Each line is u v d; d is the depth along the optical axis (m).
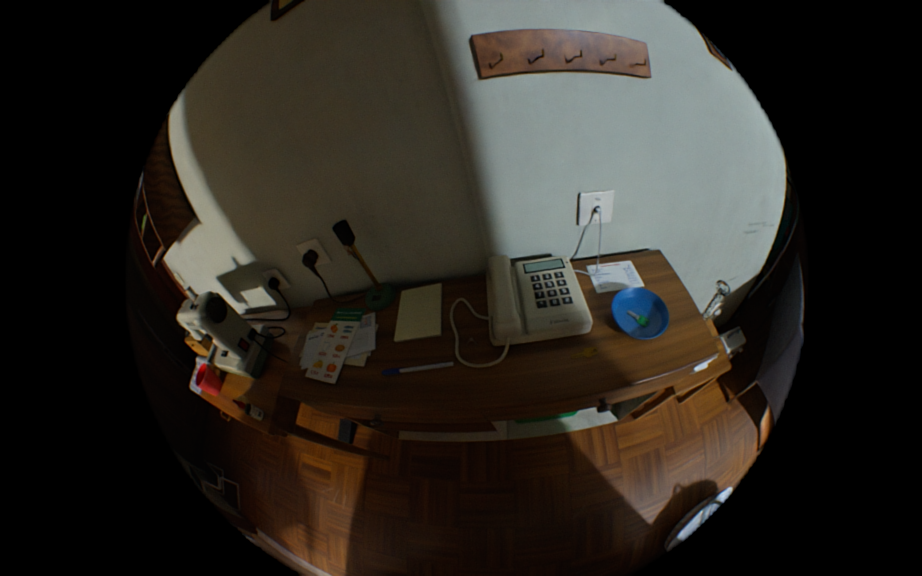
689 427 0.705
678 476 0.557
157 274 0.816
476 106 0.353
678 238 0.526
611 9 0.173
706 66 0.171
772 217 0.381
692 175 0.390
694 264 0.591
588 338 0.420
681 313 0.390
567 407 0.442
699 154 0.348
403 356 0.483
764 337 0.727
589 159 0.409
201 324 0.387
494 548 0.589
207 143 0.307
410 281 0.660
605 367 0.373
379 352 0.501
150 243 0.333
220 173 0.380
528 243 0.564
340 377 0.472
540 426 0.866
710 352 0.310
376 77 0.307
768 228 0.423
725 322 0.891
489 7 0.218
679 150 0.357
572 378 0.377
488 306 0.478
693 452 0.602
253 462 0.928
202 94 0.189
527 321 0.435
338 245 0.569
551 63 0.279
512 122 0.371
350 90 0.318
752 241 0.487
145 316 0.758
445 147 0.408
